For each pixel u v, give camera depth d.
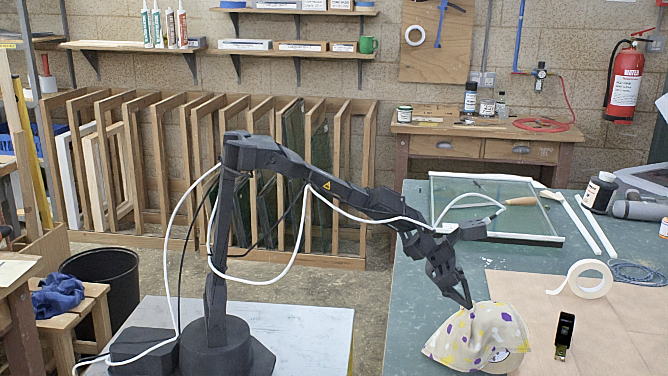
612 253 1.563
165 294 2.973
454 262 1.011
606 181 1.823
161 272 3.195
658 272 1.472
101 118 3.249
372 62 3.360
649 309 1.302
